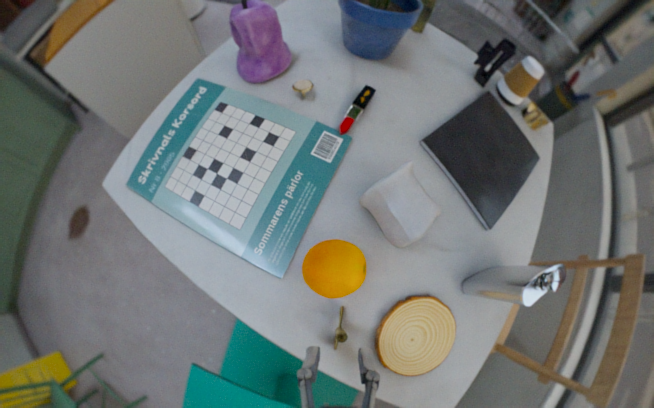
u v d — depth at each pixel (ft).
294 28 1.115
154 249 3.054
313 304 0.870
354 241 0.928
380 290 0.903
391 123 1.041
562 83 2.738
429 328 0.859
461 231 0.981
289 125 0.976
